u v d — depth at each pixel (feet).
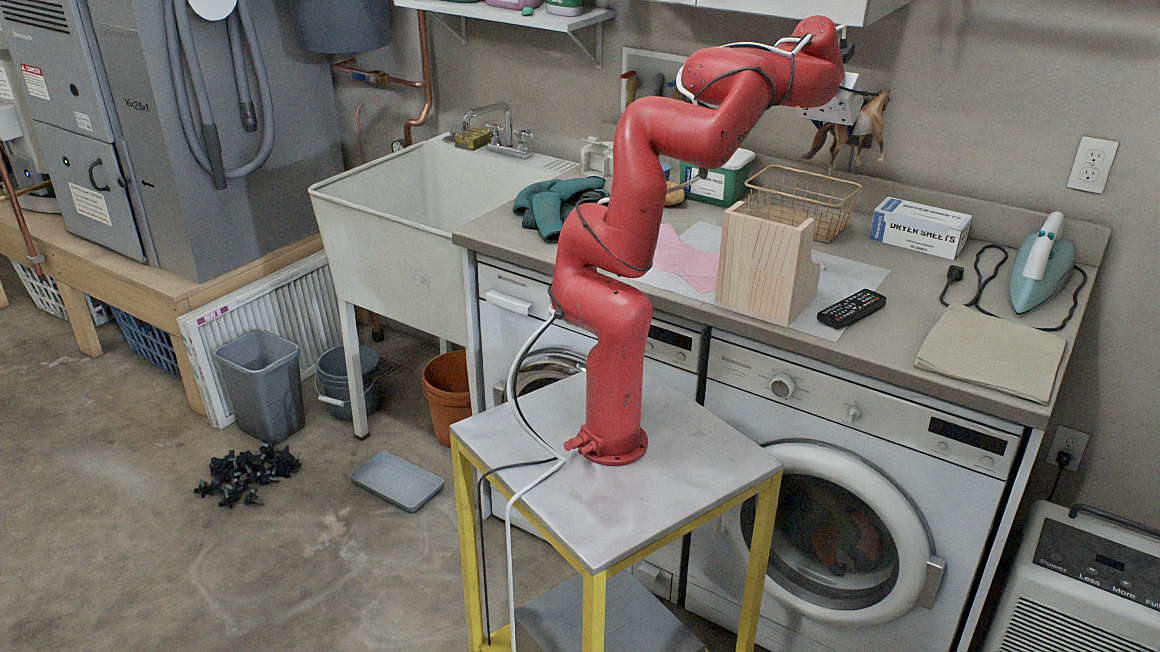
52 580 7.528
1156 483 6.766
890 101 6.636
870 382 5.360
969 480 5.282
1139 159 5.899
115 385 10.052
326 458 8.969
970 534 5.440
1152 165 5.872
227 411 9.381
